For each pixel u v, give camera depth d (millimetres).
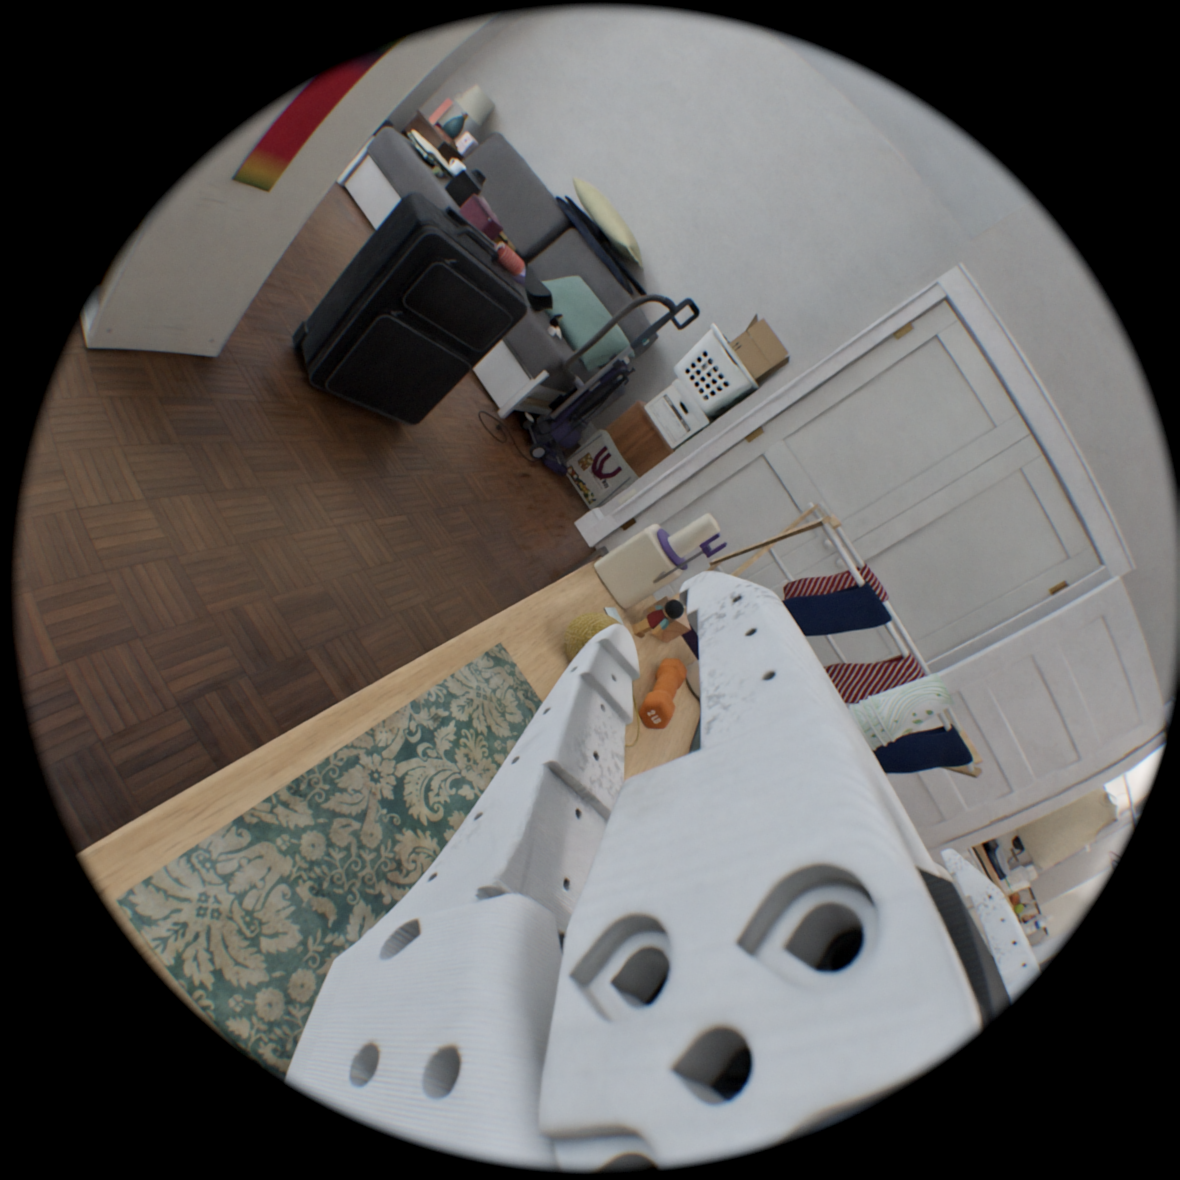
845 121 2596
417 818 330
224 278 1123
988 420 2054
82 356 971
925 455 2179
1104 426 1868
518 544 2175
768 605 68
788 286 2969
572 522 2773
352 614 1298
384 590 1432
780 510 2449
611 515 2698
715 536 623
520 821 63
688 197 3016
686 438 3001
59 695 690
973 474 2119
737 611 71
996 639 2222
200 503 1096
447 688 415
